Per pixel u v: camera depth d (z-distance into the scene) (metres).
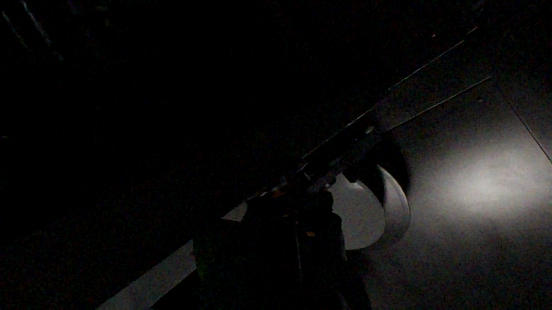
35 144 0.533
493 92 0.408
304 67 0.491
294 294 0.073
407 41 0.454
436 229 0.549
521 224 0.451
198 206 0.157
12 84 0.518
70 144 0.700
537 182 0.416
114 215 0.128
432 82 0.454
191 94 0.926
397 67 0.479
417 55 0.453
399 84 0.488
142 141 0.895
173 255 0.421
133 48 0.574
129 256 0.125
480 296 0.544
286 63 0.627
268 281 0.072
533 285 0.475
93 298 0.110
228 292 0.098
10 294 0.097
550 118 0.379
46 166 0.546
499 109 0.411
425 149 0.503
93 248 0.118
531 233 0.447
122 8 0.579
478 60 0.405
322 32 0.543
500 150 0.430
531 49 2.325
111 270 0.118
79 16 0.536
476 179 0.468
